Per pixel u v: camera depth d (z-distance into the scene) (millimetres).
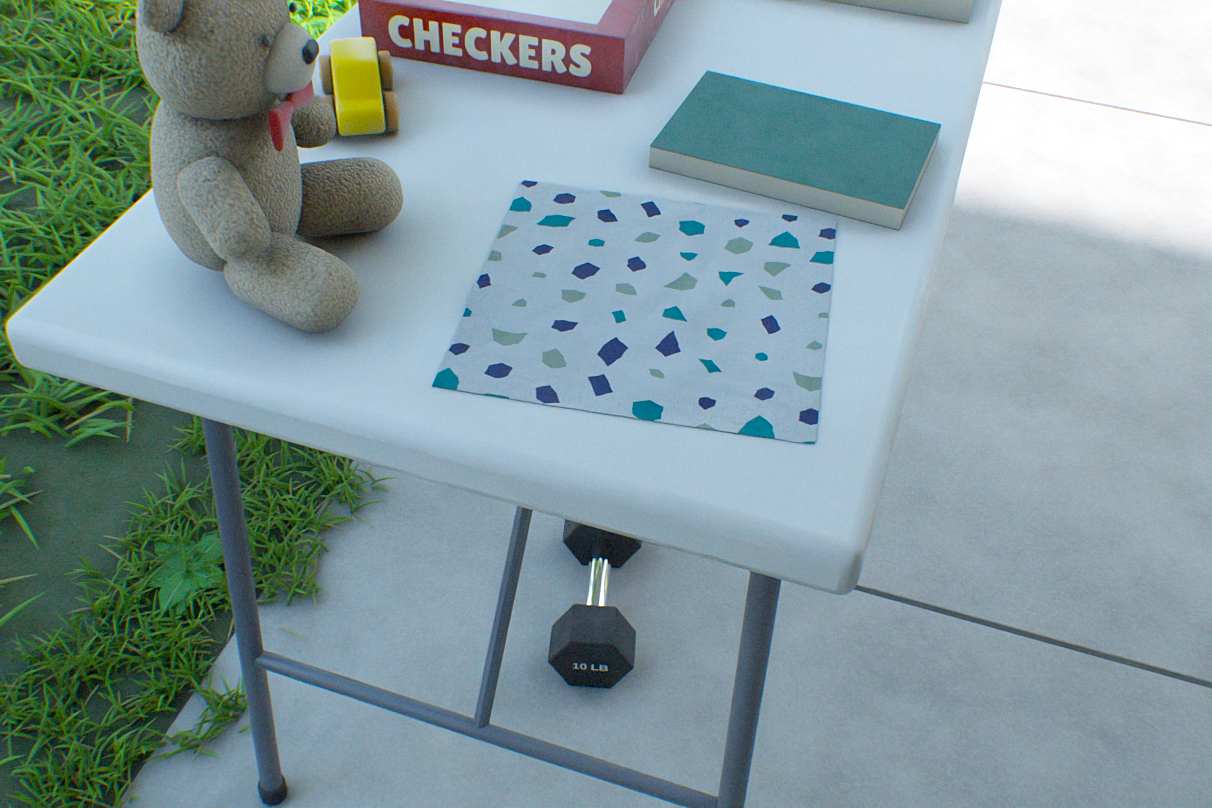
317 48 802
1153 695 1550
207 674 1522
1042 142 2497
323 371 842
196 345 858
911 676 1562
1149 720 1523
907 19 1245
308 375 839
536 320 884
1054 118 2567
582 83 1122
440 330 877
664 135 1034
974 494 1791
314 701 1513
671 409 823
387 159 1034
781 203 1002
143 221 962
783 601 1643
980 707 1531
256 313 885
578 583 1656
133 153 2300
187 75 758
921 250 961
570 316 889
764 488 775
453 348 861
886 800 1437
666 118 1093
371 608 1617
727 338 877
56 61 2589
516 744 1188
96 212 2166
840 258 951
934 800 1438
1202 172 2434
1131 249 2239
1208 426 1908
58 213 2127
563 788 1438
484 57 1133
